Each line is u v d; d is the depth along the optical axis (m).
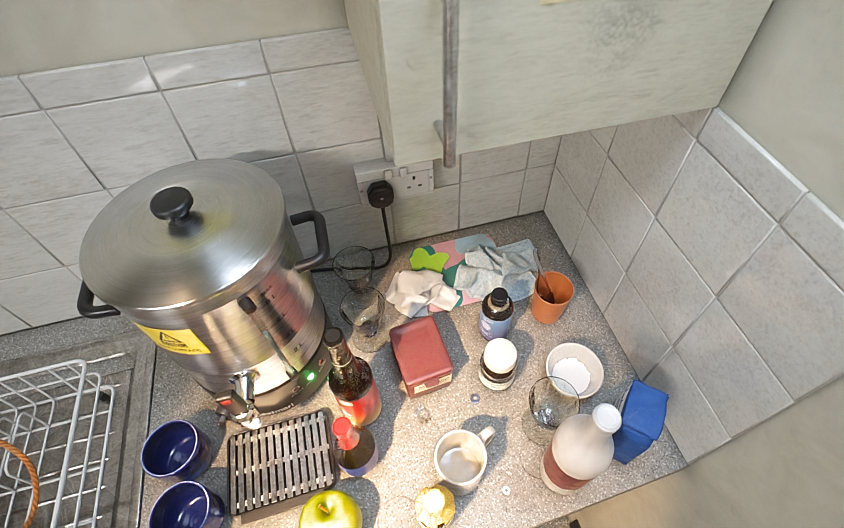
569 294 0.895
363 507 0.714
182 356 0.598
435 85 0.399
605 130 0.785
